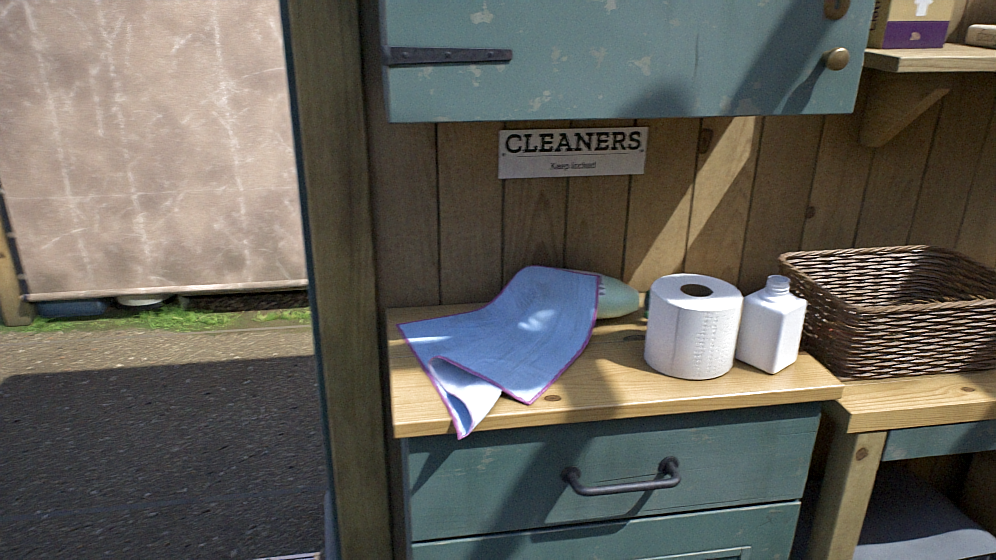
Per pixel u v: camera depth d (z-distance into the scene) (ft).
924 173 3.870
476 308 3.644
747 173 3.691
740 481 3.189
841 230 3.918
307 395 8.469
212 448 7.523
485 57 2.477
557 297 3.365
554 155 3.471
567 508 3.085
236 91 9.221
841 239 3.940
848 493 3.249
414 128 3.320
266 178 9.715
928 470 4.759
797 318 3.040
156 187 9.527
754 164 3.678
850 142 3.718
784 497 3.272
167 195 9.591
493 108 2.557
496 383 2.897
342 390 3.751
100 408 8.171
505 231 3.594
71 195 9.390
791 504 3.299
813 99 2.745
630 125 3.486
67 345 9.500
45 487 6.935
